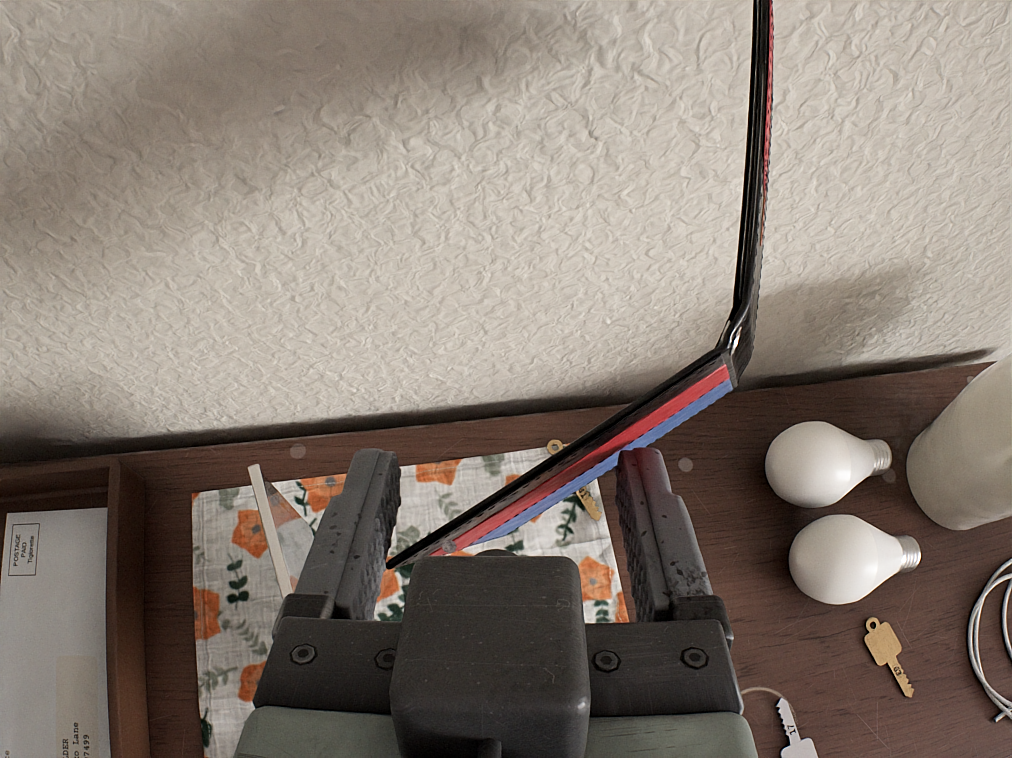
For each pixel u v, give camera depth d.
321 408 0.491
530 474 0.152
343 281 0.356
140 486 0.460
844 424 0.501
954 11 0.226
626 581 0.450
